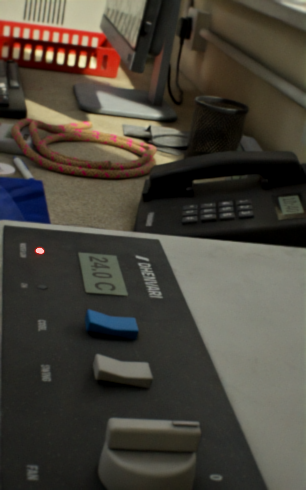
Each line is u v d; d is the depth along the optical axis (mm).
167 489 323
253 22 1521
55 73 1770
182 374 429
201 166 970
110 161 1194
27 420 368
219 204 925
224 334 485
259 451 378
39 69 1786
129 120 1460
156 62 1565
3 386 390
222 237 855
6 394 384
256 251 624
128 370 413
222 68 1704
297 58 1281
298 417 411
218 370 444
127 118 1472
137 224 905
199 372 434
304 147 1222
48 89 1601
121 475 324
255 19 1511
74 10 2077
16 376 401
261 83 1446
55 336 445
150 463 326
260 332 495
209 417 395
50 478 332
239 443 378
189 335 472
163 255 581
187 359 445
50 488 326
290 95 1242
